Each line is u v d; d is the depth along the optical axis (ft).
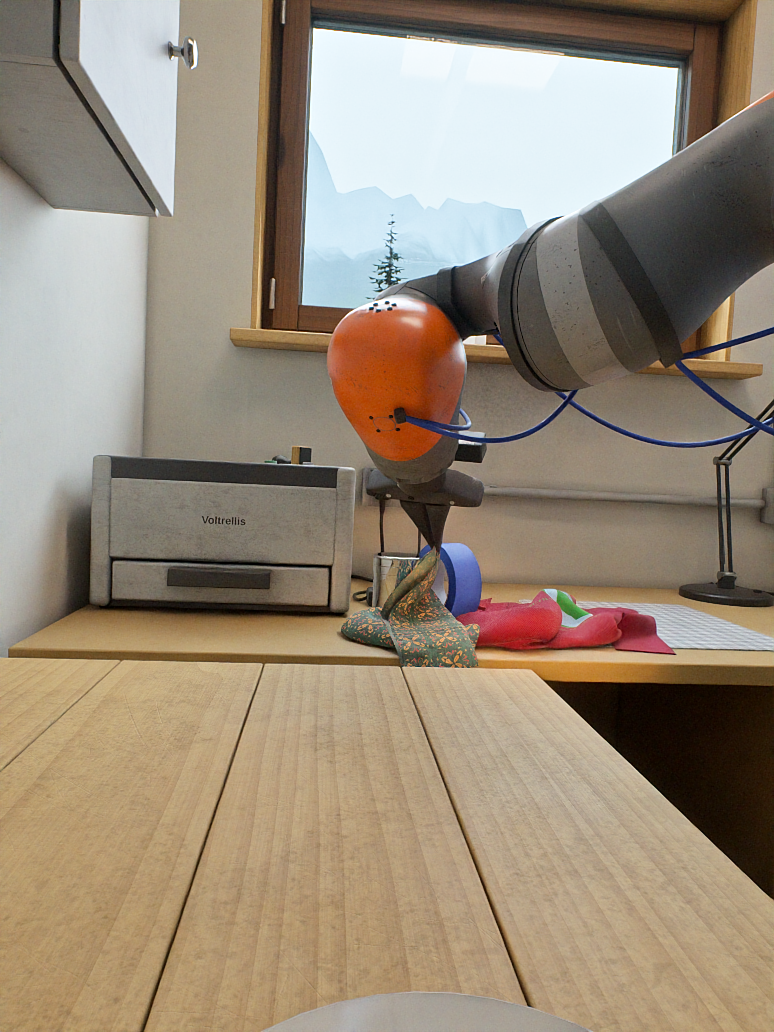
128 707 1.911
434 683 2.277
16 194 2.516
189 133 4.280
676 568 4.753
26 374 2.664
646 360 1.718
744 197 1.551
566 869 1.211
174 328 4.343
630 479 4.683
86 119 2.091
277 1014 0.856
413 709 2.010
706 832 3.489
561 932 1.040
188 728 1.779
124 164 2.414
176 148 4.278
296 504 3.197
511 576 4.647
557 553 4.667
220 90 4.282
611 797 1.502
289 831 1.293
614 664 2.675
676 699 3.837
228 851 1.216
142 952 0.953
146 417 4.361
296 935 1.004
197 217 4.315
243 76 4.289
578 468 4.644
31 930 0.987
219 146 4.301
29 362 2.685
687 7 4.739
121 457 3.119
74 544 3.255
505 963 0.967
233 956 0.954
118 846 1.214
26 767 1.508
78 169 2.452
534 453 4.609
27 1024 0.822
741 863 3.195
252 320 4.385
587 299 1.617
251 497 3.175
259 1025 0.838
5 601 2.570
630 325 1.614
